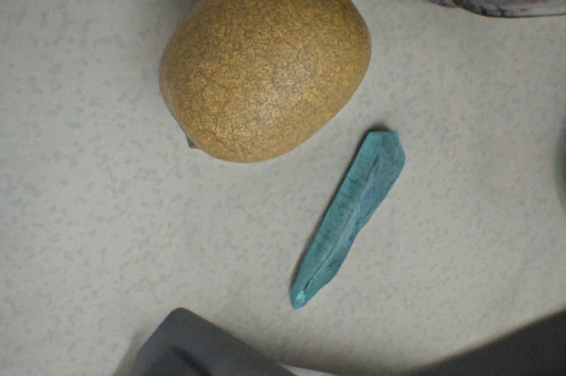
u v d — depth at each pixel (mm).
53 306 220
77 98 199
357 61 175
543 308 313
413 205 261
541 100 266
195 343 92
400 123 245
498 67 253
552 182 285
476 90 253
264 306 252
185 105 173
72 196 209
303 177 238
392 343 284
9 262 209
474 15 240
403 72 238
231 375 67
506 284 297
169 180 220
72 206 210
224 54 168
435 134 253
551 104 269
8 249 208
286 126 172
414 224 265
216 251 236
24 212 205
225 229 234
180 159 218
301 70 168
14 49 188
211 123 171
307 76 168
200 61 170
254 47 166
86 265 219
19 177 201
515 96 261
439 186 263
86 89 199
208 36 171
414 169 255
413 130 248
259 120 170
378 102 238
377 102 238
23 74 191
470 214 274
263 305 252
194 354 90
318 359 272
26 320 218
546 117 271
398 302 277
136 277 228
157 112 210
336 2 172
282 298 254
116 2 193
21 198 204
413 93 243
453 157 260
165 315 237
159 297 234
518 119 265
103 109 203
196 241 231
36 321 220
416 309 282
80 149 205
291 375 73
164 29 201
